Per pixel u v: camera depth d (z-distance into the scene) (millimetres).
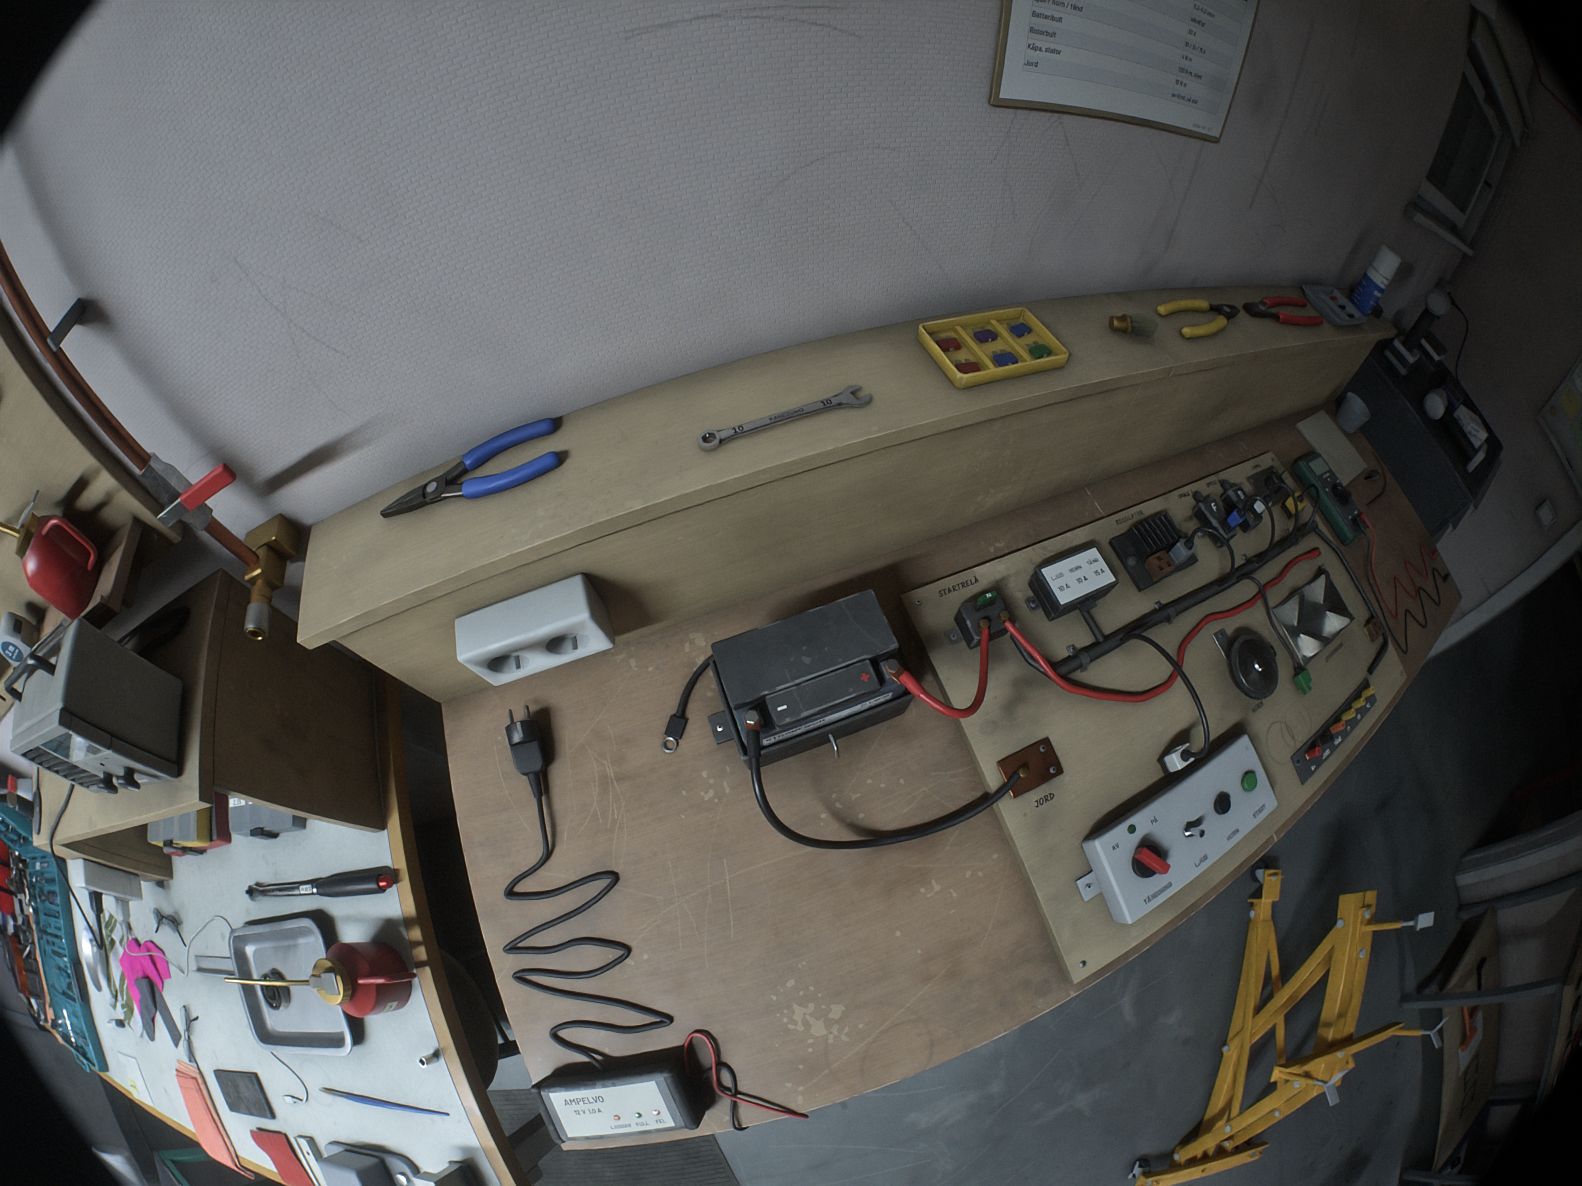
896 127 309
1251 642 513
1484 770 1069
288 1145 219
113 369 164
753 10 213
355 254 242
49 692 128
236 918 392
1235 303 532
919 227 393
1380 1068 613
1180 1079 866
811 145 308
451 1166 277
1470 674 1300
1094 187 388
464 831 490
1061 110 310
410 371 334
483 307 322
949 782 514
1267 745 485
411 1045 362
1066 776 493
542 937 442
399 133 196
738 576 563
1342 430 759
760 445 406
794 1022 407
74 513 188
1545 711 1064
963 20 239
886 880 472
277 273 217
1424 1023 622
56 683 132
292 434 315
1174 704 519
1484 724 1169
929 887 467
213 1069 244
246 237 183
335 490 379
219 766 275
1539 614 1361
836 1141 900
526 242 297
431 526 383
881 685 468
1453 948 739
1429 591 580
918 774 520
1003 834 487
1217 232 464
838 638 472
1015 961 425
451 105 198
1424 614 558
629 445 411
